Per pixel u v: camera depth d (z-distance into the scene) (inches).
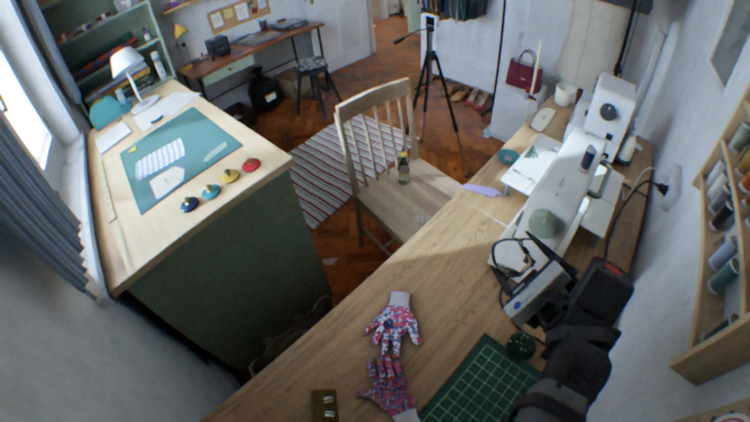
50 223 17.22
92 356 16.83
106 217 34.06
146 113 54.84
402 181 56.78
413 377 24.92
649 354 15.45
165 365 29.41
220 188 34.89
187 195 34.79
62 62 47.51
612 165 40.08
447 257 32.86
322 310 50.83
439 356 25.93
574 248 31.49
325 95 122.78
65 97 52.21
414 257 33.30
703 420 6.35
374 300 30.40
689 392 8.86
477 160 87.67
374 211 53.90
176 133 45.86
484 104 106.89
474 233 34.57
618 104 33.92
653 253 25.63
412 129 57.75
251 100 115.07
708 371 7.79
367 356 26.64
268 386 25.17
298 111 112.11
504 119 89.47
